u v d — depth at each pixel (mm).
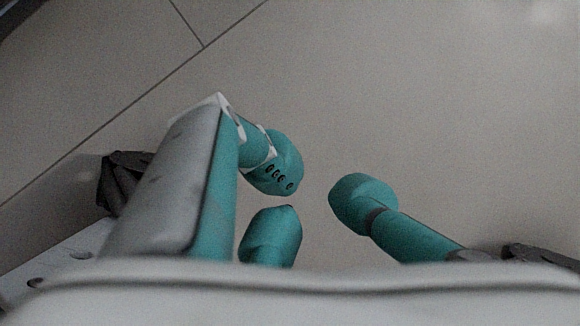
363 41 513
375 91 519
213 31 524
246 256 196
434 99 516
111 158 473
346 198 193
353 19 511
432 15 504
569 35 496
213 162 79
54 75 545
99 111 547
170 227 53
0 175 567
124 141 549
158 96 539
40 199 567
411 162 527
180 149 82
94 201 562
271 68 525
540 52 501
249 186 545
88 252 387
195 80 533
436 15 504
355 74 519
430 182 528
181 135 91
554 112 508
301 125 531
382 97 520
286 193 200
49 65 544
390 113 521
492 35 502
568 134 510
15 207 571
